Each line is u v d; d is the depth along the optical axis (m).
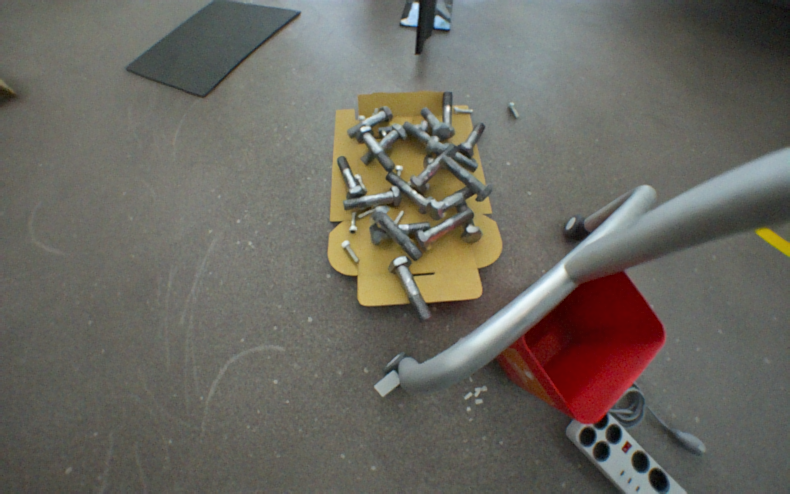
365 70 0.837
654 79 0.901
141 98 0.820
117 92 0.836
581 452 0.480
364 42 0.895
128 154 0.728
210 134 0.747
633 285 0.368
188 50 0.901
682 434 0.466
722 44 1.015
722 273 0.620
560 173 0.713
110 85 0.852
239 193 0.675
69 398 0.487
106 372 0.507
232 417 0.495
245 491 0.444
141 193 0.676
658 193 0.705
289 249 0.626
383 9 0.984
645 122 0.807
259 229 0.642
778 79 0.925
